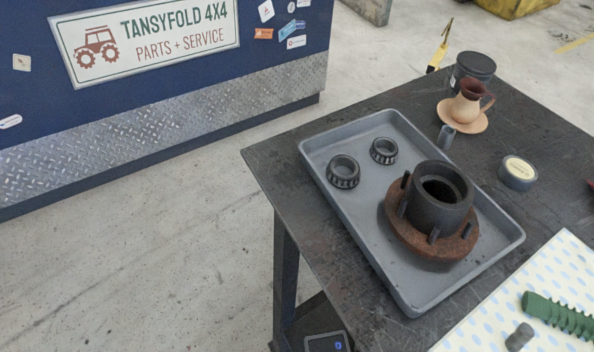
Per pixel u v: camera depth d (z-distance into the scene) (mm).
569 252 681
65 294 1484
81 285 1515
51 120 1549
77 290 1499
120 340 1376
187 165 2028
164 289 1525
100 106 1636
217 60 1852
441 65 2989
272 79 2128
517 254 673
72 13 1379
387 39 3254
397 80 2785
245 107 2126
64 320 1414
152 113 1802
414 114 955
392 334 557
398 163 817
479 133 916
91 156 1740
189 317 1452
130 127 1775
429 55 3096
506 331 570
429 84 1062
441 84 1066
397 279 619
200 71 1830
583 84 2921
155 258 1621
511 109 999
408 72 2878
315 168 735
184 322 1437
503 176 794
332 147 840
